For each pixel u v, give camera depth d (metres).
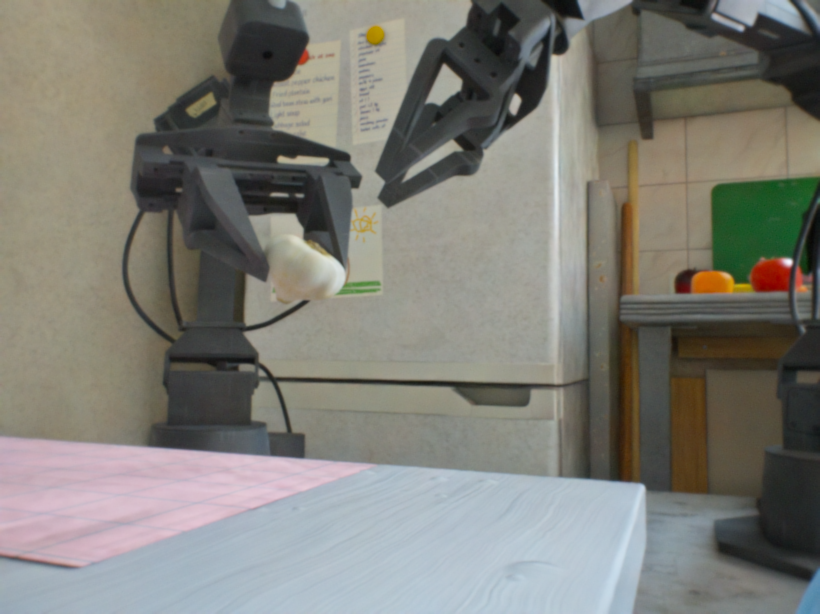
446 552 0.251
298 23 0.433
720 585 0.494
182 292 1.453
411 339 1.099
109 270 1.268
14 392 1.084
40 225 1.133
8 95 1.082
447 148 1.102
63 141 1.178
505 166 1.067
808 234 1.366
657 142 1.604
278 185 0.493
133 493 0.344
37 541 0.254
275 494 0.346
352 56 1.177
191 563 0.234
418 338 1.095
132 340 1.319
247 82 0.459
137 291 1.333
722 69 1.261
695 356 1.519
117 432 1.280
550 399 1.012
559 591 0.210
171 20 1.435
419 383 1.153
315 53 1.204
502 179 1.067
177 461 0.449
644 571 0.524
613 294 1.444
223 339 0.782
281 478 0.391
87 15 1.230
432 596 0.204
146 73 1.365
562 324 1.077
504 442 1.032
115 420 1.276
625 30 1.650
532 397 1.021
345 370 1.136
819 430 0.591
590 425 1.339
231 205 0.404
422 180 0.448
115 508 0.310
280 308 1.191
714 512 0.733
